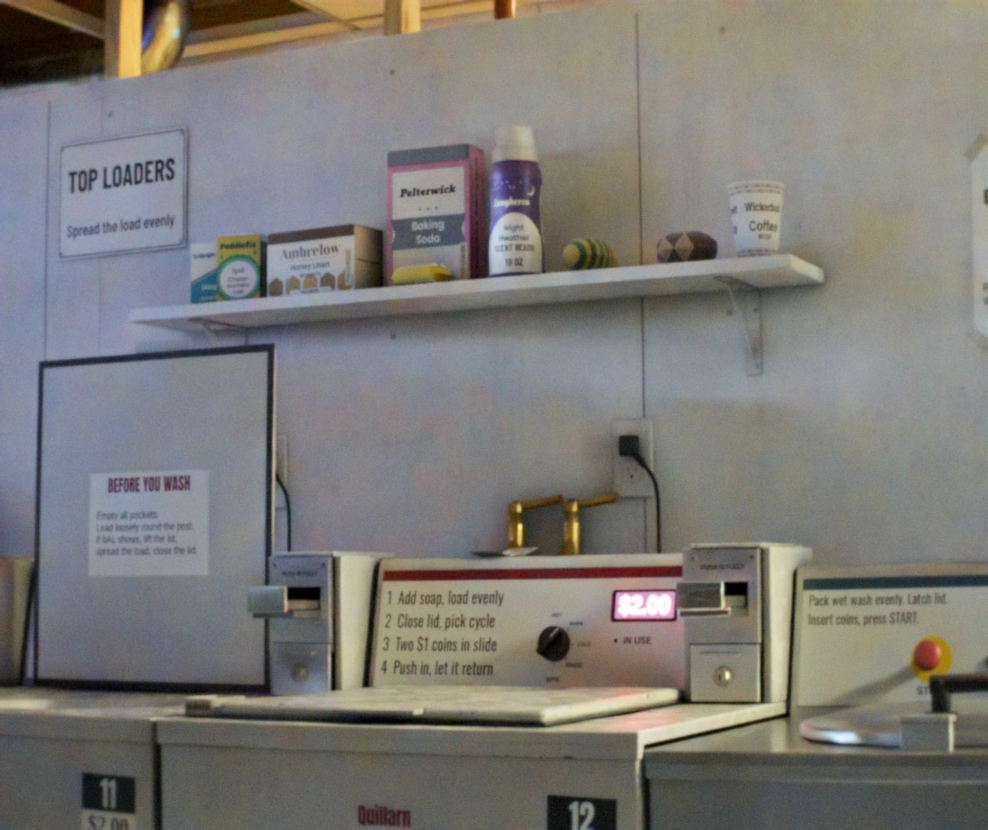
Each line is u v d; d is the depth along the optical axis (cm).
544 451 336.0
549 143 338.8
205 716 265.7
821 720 244.5
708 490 323.2
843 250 315.6
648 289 321.5
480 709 247.8
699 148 327.1
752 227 308.7
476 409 341.9
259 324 358.5
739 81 324.7
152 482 329.1
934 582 280.8
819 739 239.2
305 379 356.7
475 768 244.2
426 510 344.9
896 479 309.9
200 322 351.4
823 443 315.3
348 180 355.3
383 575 319.0
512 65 342.6
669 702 281.3
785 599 287.4
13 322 386.3
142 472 330.2
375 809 249.7
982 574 278.2
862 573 286.2
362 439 351.1
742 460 321.0
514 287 320.1
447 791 245.6
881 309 312.4
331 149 357.1
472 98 345.5
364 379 351.6
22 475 383.2
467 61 346.4
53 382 340.0
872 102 314.8
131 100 377.0
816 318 317.0
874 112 314.6
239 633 319.4
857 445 312.9
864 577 285.6
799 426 317.2
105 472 333.5
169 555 326.5
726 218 324.4
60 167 382.9
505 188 326.5
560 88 338.5
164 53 498.7
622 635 298.9
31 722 273.3
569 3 500.8
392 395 349.0
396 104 352.0
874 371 312.4
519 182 326.2
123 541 330.7
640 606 298.7
